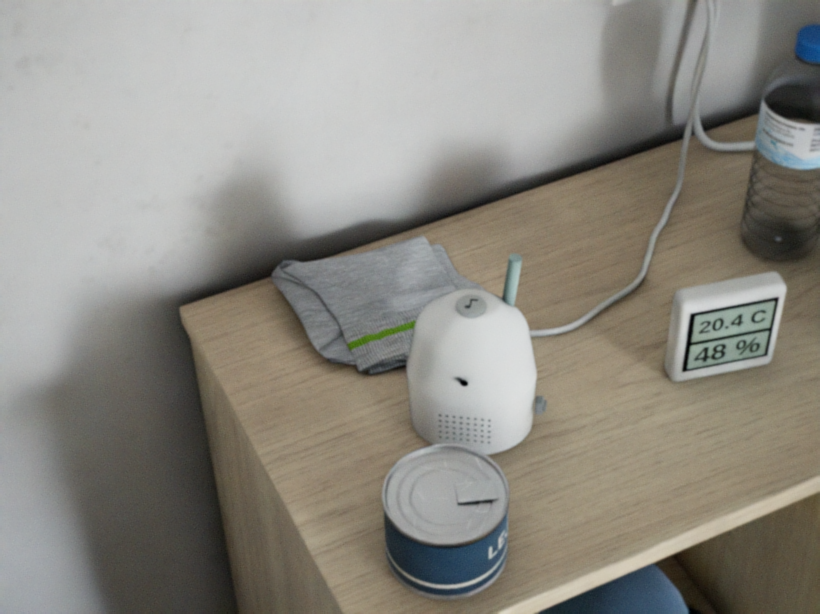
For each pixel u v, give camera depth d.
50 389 1.079
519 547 0.903
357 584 0.887
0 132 0.925
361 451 0.960
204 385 1.093
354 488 0.939
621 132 1.174
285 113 1.014
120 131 0.964
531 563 0.895
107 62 0.927
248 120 1.004
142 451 1.162
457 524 0.853
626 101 1.154
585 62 1.109
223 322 1.048
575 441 0.963
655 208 1.125
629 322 1.039
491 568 0.873
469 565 0.857
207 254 1.063
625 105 1.157
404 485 0.874
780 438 0.961
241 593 1.264
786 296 1.054
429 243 1.103
